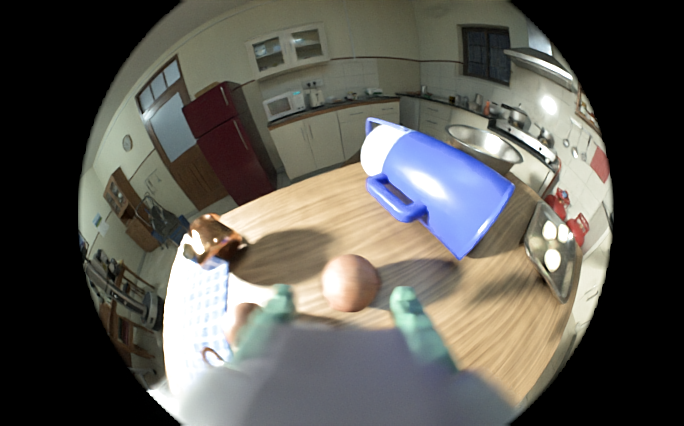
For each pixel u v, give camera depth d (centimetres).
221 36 60.3
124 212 92.9
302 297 20.9
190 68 68.3
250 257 27.2
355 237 27.3
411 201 21.7
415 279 20.2
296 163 179.8
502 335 9.8
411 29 114.5
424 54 143.1
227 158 129.3
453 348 11.9
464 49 87.9
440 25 78.9
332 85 166.7
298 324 18.0
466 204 14.1
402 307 9.2
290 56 106.6
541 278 11.6
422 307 9.0
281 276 23.8
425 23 93.3
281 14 70.5
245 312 13.8
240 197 165.4
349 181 39.2
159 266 127.3
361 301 14.6
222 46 72.4
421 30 109.8
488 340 10.5
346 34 115.7
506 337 9.3
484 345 10.3
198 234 19.5
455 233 15.7
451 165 16.2
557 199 46.9
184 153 138.4
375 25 108.8
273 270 24.7
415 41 132.0
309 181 42.3
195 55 59.3
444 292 17.8
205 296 21.1
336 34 113.4
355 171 42.2
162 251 151.6
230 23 51.4
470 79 108.3
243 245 29.7
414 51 146.2
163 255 144.0
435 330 5.9
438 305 16.8
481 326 12.4
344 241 27.1
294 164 179.7
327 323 17.9
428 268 20.9
